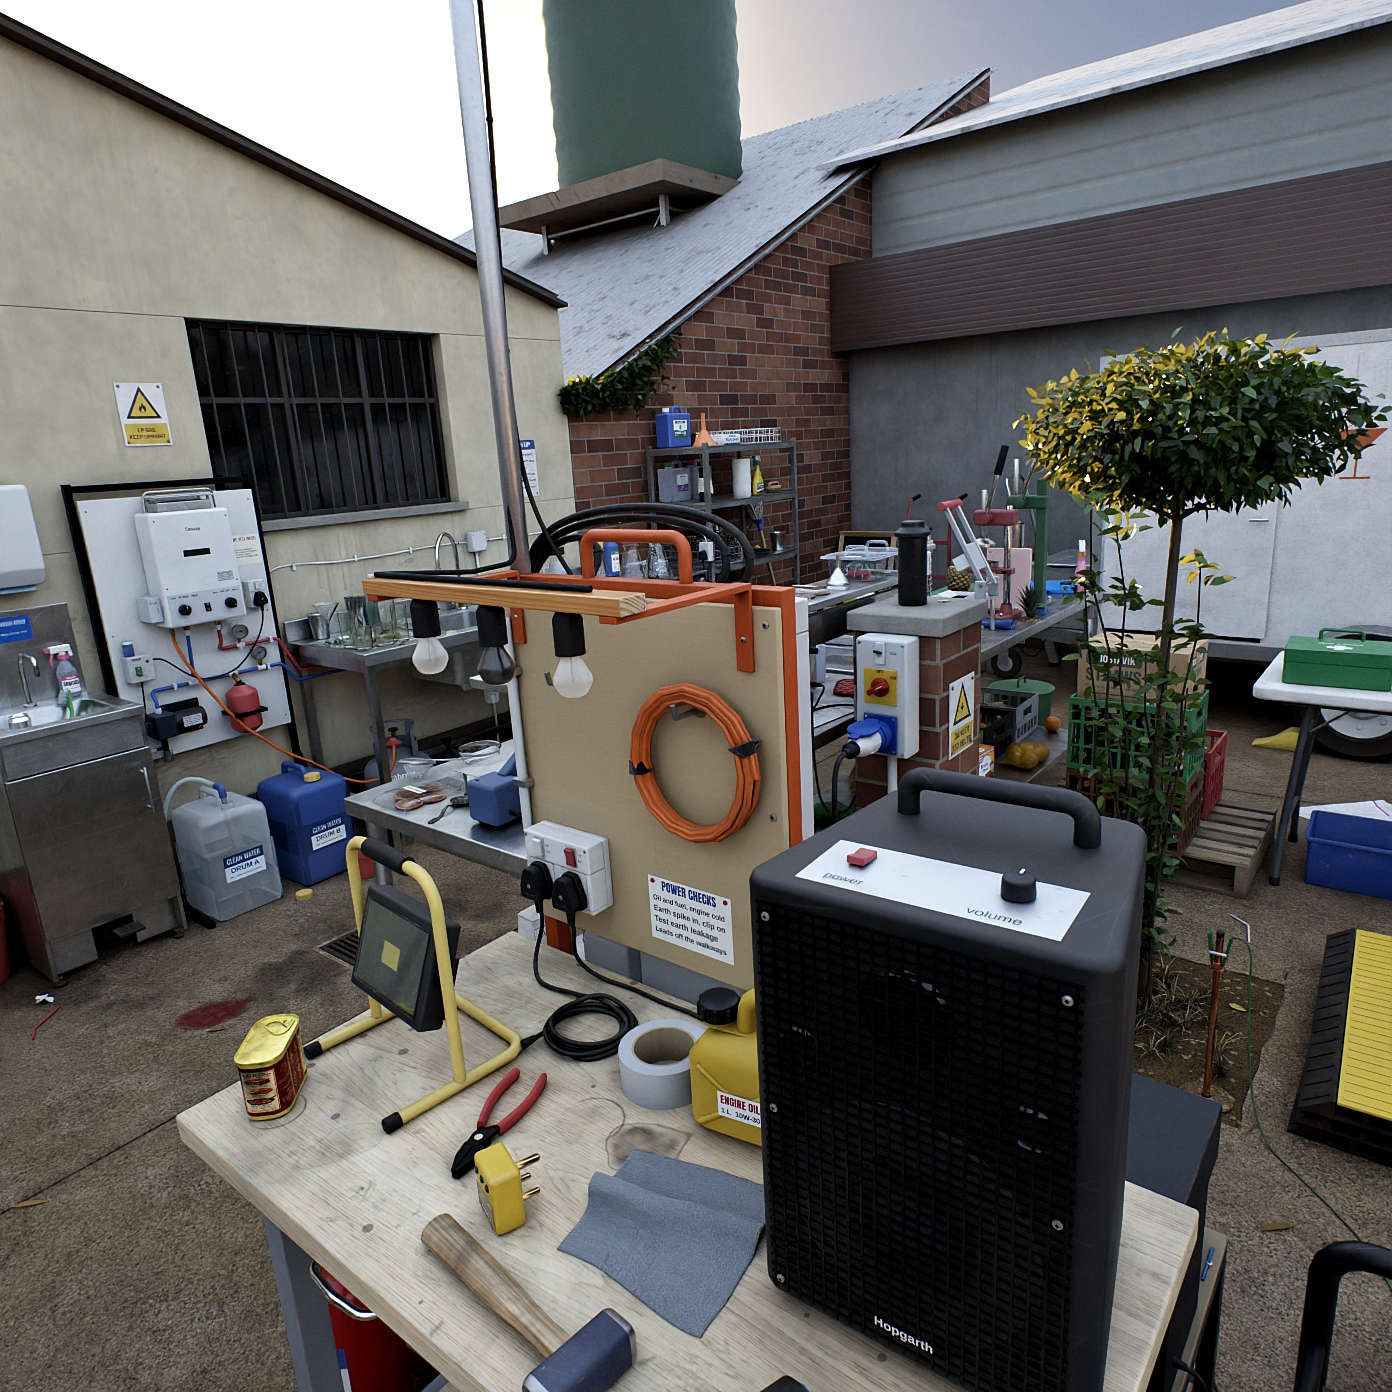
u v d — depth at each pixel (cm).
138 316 355.8
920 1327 78.0
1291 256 541.7
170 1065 271.8
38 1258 207.3
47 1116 253.3
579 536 143.7
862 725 229.4
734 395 644.3
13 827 301.2
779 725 116.7
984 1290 74.0
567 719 141.0
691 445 596.7
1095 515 514.0
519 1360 84.1
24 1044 286.3
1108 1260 69.9
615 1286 90.9
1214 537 478.8
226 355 391.1
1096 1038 63.9
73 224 336.6
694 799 128.6
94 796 315.6
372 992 125.2
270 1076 115.5
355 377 436.7
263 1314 190.2
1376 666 304.4
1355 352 429.2
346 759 445.0
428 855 405.1
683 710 126.0
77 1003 306.8
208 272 373.3
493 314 133.6
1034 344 665.1
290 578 413.6
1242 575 475.0
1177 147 620.2
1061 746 419.5
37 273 330.0
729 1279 90.8
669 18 804.4
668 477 586.9
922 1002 70.1
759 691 117.3
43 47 319.2
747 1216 97.9
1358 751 448.1
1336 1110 214.6
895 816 88.3
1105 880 73.7
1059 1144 67.2
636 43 804.2
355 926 346.6
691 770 127.7
